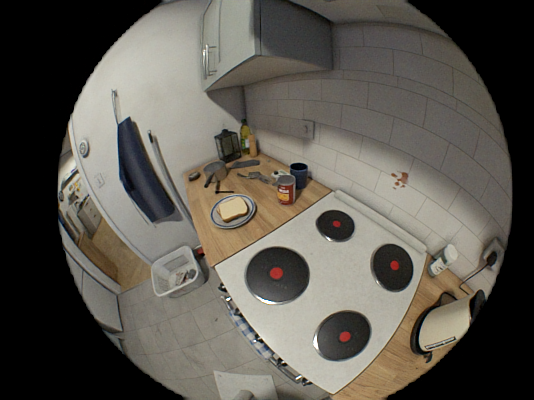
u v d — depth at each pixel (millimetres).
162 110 581
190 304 861
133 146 494
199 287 1025
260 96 771
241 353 571
